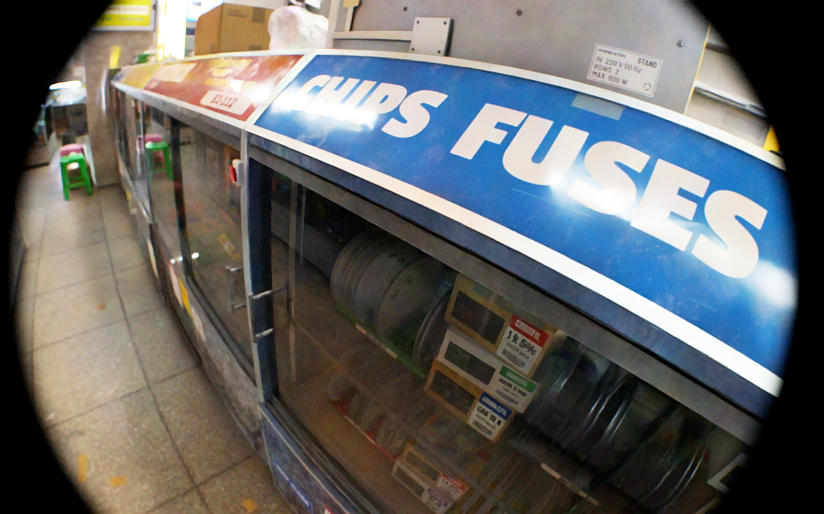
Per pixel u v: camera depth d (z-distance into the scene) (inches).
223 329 37.81
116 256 83.21
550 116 10.62
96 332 58.30
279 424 29.96
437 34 15.90
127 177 78.14
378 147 13.28
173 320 68.21
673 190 8.06
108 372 51.36
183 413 49.86
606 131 9.57
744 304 6.28
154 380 53.58
